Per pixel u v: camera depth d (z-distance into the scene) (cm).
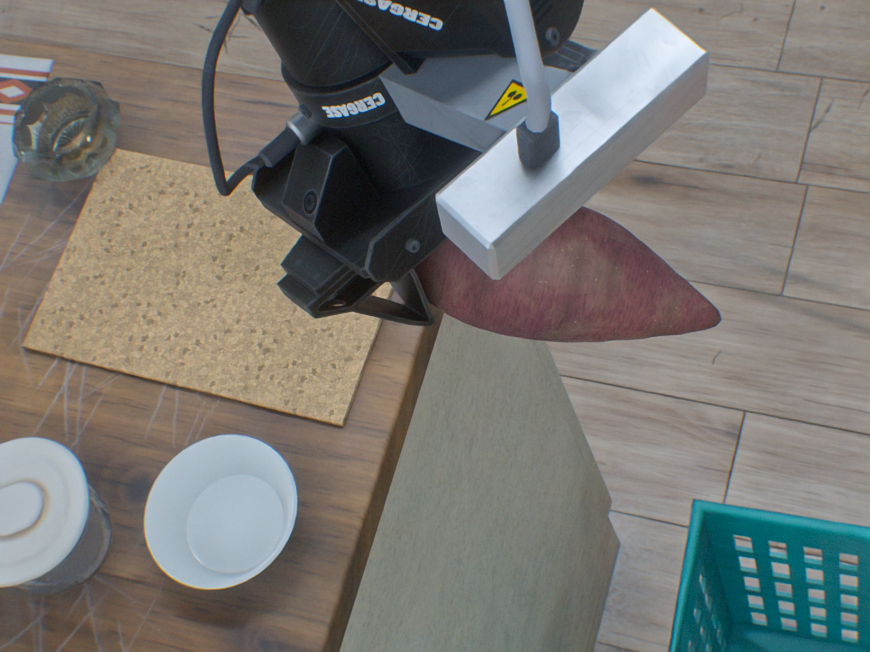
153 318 96.9
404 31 52.4
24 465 88.9
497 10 50.2
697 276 180.6
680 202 184.7
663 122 49.7
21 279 100.6
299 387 92.9
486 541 120.0
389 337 93.5
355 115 57.4
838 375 172.5
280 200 62.9
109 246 99.6
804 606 146.0
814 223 180.1
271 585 89.0
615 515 171.7
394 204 59.7
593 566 158.9
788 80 187.9
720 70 190.4
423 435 101.5
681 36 48.9
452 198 47.6
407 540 102.1
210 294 96.7
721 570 141.5
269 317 95.2
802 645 156.3
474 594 119.4
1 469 89.1
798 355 174.4
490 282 63.2
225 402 94.1
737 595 148.2
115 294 98.1
